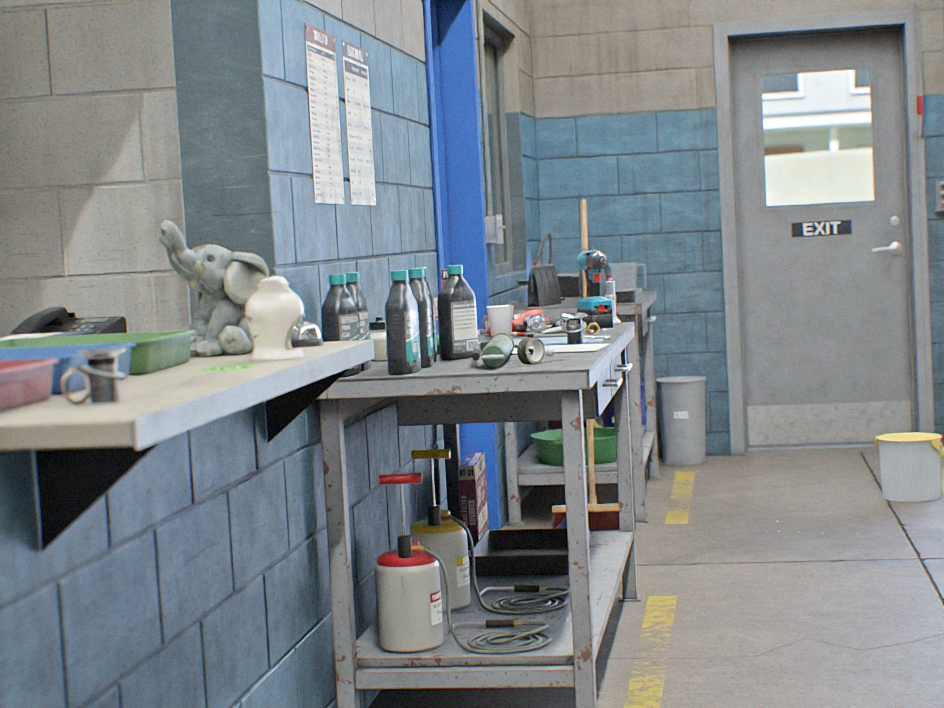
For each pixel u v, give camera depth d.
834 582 5.447
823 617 4.982
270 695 3.415
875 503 6.884
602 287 6.934
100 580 2.544
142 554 2.725
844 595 5.254
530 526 6.778
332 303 3.781
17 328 3.625
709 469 8.072
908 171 8.344
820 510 6.789
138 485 2.719
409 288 3.816
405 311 3.773
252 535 3.337
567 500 3.748
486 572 4.745
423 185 5.355
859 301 8.510
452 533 4.324
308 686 3.709
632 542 5.329
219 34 3.567
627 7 8.412
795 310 8.561
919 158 8.246
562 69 8.485
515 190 7.964
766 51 8.484
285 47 3.744
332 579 3.844
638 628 4.968
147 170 3.771
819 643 4.682
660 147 8.442
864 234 8.481
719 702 4.160
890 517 6.551
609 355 4.278
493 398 4.387
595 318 5.088
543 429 7.924
